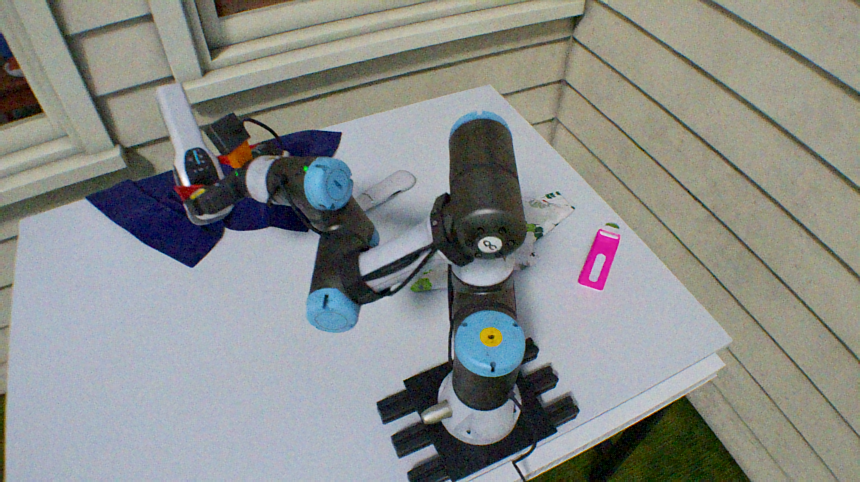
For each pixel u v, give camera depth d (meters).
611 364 0.908
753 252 1.359
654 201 1.658
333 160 0.622
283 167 0.646
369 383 0.890
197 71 1.306
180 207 1.132
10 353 0.917
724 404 1.627
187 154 0.785
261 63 1.364
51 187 1.301
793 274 1.242
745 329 1.456
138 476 0.777
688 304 0.990
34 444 0.802
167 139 1.432
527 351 0.895
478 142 0.572
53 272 1.050
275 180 0.633
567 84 1.907
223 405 0.861
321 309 0.597
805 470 1.356
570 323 0.966
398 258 0.573
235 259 1.073
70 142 1.326
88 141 1.300
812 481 1.338
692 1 1.281
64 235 1.121
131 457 0.797
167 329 0.960
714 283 1.529
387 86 1.622
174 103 0.789
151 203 1.149
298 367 0.910
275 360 0.919
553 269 1.051
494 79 1.770
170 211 1.108
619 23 1.555
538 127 2.038
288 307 0.994
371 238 0.712
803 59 1.058
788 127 1.134
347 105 1.606
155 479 0.775
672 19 1.355
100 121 1.279
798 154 1.143
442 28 1.486
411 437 0.802
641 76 1.533
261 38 1.405
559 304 0.995
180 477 0.779
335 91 1.560
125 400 0.863
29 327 0.957
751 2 1.117
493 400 0.710
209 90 1.321
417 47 1.494
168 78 1.316
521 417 0.810
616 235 0.914
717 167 1.386
